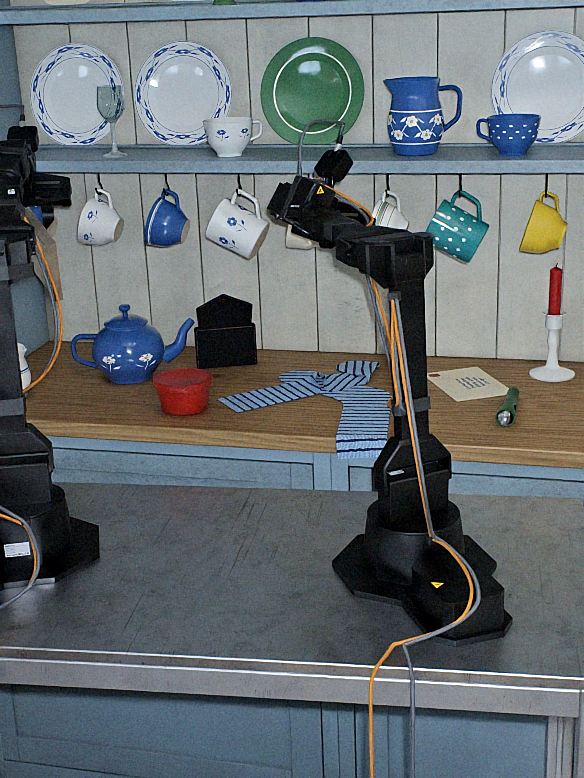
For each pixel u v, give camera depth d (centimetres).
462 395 205.5
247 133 205.5
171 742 220.9
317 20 211.7
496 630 136.9
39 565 148.5
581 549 157.3
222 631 140.6
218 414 201.3
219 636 139.5
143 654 136.6
